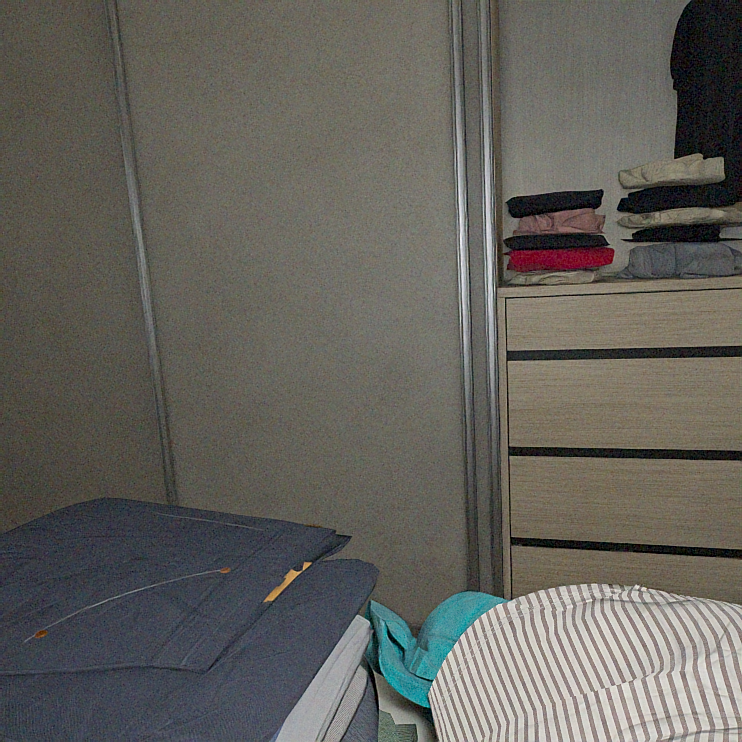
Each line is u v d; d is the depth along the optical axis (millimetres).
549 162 1906
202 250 1592
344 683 367
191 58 1502
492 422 1516
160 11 1500
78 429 1875
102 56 1625
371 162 1441
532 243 1519
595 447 1519
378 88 1406
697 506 1485
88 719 287
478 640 394
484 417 1521
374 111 1418
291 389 1603
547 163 1908
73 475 1913
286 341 1581
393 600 1646
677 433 1465
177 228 1598
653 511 1513
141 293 1645
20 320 1852
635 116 1824
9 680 316
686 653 321
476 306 1474
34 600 384
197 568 414
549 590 399
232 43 1470
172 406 1704
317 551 442
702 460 1463
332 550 441
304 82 1445
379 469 1584
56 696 302
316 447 1617
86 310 1787
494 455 1531
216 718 273
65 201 1736
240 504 1709
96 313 1780
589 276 1498
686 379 1437
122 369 1794
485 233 1429
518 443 1565
